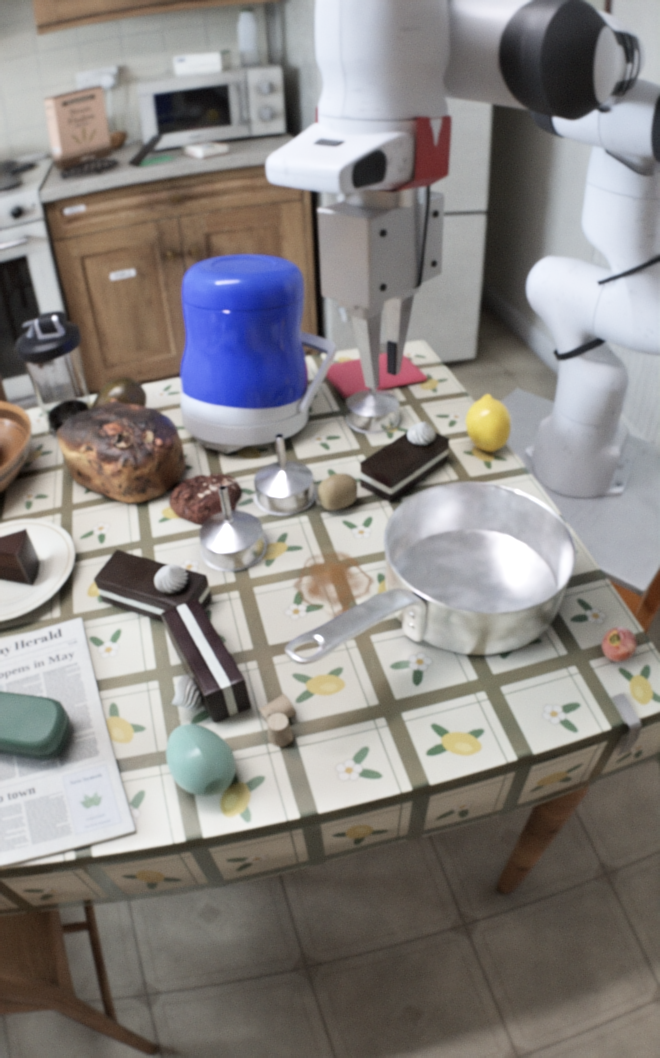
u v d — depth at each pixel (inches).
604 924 45.61
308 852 51.53
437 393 43.37
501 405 37.51
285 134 80.83
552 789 28.23
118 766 25.50
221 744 24.03
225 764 23.57
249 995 42.94
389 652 29.22
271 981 43.78
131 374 90.05
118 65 77.62
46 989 26.29
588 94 14.93
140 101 71.00
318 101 69.94
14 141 81.00
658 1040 37.98
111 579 30.31
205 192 75.30
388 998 42.67
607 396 40.12
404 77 14.59
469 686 27.95
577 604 30.75
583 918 46.18
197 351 35.89
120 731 26.57
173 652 29.41
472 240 87.29
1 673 28.26
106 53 75.73
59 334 36.83
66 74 76.23
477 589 31.33
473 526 33.88
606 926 45.47
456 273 90.44
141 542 34.43
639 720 26.13
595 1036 39.04
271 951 45.54
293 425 38.81
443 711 27.14
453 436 40.15
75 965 43.91
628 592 40.14
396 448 36.57
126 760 25.70
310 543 33.97
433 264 20.33
